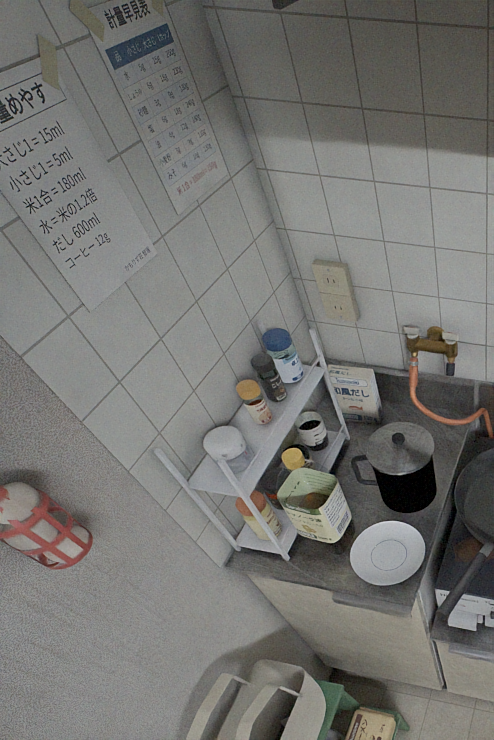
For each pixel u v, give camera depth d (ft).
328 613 3.759
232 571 3.292
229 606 3.327
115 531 2.328
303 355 3.686
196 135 2.379
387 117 2.505
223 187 2.613
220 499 3.033
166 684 2.852
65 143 1.810
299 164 2.772
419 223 2.908
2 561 1.855
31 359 1.828
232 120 2.594
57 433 1.977
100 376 2.111
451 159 2.602
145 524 2.498
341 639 4.260
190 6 2.229
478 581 3.165
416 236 2.975
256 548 3.188
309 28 2.280
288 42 2.337
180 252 2.412
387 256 3.116
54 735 2.196
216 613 3.200
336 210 2.942
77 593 2.187
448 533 3.861
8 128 1.631
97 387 2.106
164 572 2.684
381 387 3.973
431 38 2.224
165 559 2.675
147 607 2.607
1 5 1.560
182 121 2.287
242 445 2.665
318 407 4.031
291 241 3.162
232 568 3.186
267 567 3.184
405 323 3.502
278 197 2.948
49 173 1.775
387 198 2.828
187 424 2.655
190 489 2.698
